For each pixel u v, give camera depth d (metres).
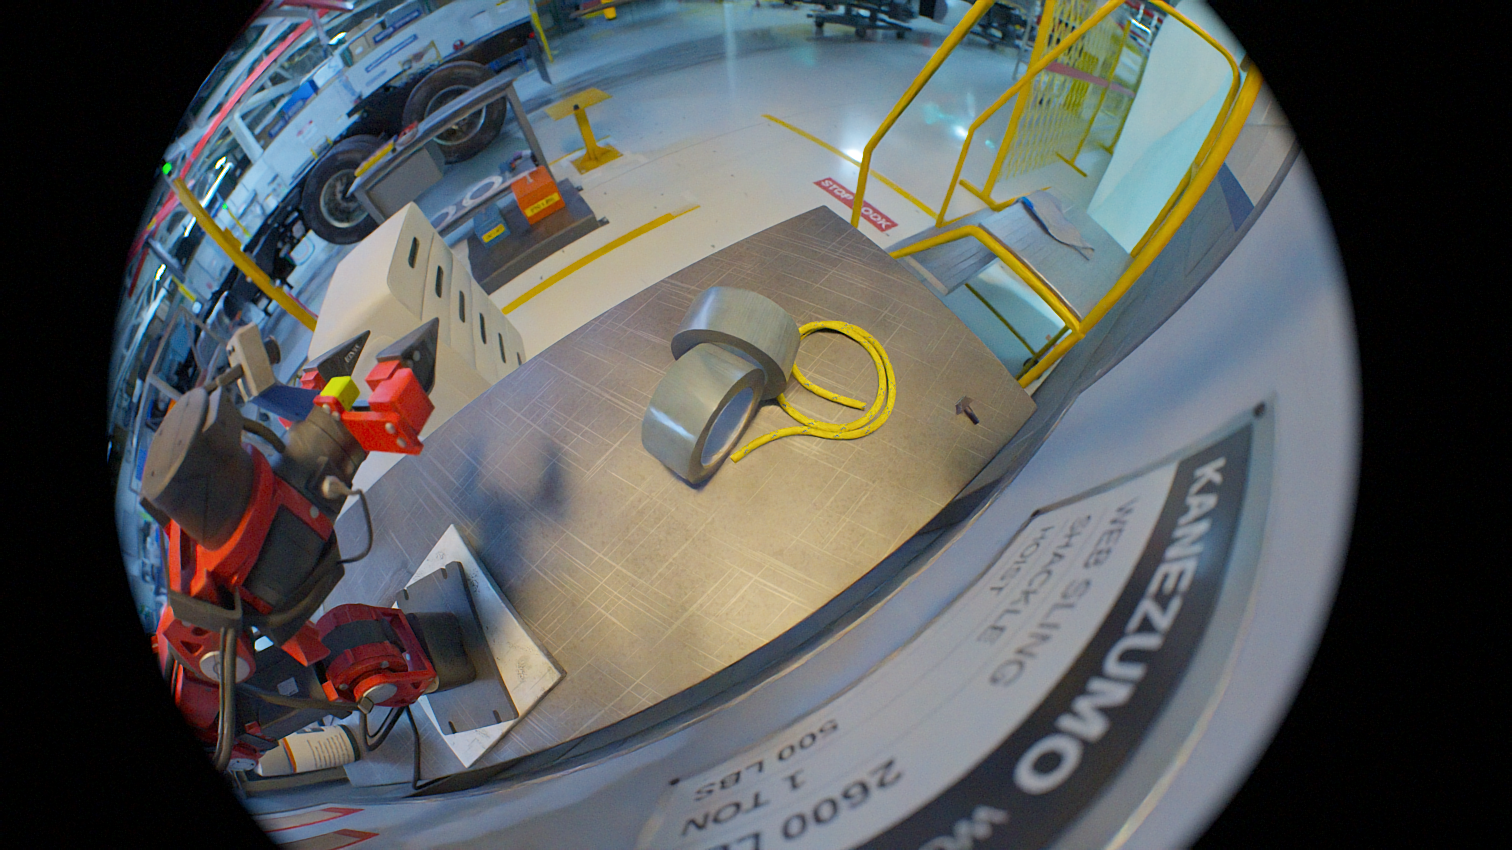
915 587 0.220
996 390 0.374
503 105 2.294
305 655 0.080
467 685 0.262
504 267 1.704
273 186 2.347
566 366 0.429
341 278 0.700
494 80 1.423
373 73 3.393
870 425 0.363
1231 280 0.072
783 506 0.346
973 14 0.324
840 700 0.129
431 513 0.365
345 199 1.904
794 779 0.085
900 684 0.110
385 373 0.144
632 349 0.429
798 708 0.151
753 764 0.110
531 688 0.271
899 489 0.342
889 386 0.380
